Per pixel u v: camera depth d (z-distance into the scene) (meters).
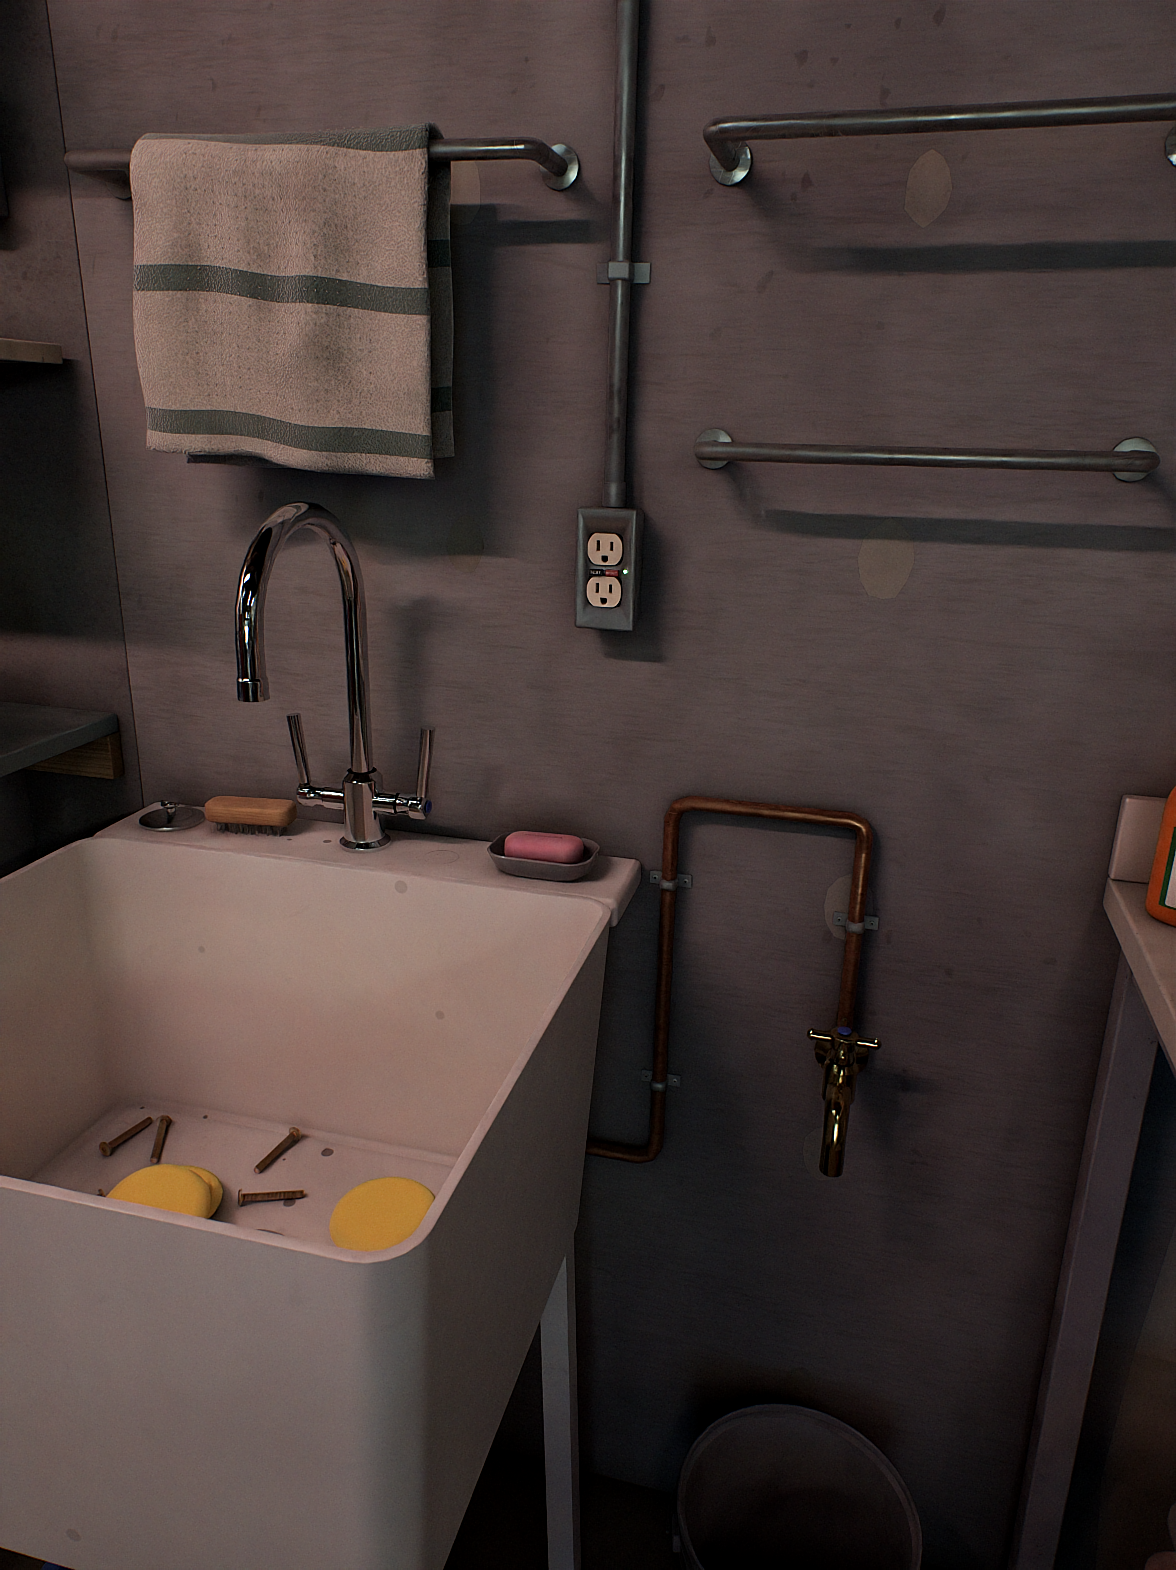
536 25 0.931
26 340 1.140
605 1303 1.325
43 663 1.256
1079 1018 1.068
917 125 0.782
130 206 1.068
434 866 1.100
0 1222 0.654
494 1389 0.839
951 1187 1.158
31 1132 1.096
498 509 1.064
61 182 1.079
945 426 0.941
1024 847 1.031
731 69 0.903
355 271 0.942
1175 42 0.826
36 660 1.257
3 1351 0.699
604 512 0.998
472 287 1.008
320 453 0.981
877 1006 1.118
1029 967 1.065
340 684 1.166
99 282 1.100
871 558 0.988
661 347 0.981
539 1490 1.390
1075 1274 1.096
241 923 1.139
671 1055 1.198
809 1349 1.268
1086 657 0.968
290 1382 0.638
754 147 0.916
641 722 1.092
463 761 1.156
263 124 1.013
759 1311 1.270
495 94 0.955
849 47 0.878
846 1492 1.222
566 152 0.951
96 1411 0.696
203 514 1.147
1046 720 0.992
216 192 0.943
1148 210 0.860
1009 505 0.947
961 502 0.956
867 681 1.022
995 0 0.845
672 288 0.964
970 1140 1.136
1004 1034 1.092
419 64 0.963
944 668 1.001
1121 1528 1.230
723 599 1.034
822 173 0.909
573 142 0.950
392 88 0.975
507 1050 1.095
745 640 1.040
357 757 1.111
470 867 1.100
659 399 0.995
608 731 1.104
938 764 1.029
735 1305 1.277
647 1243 1.283
